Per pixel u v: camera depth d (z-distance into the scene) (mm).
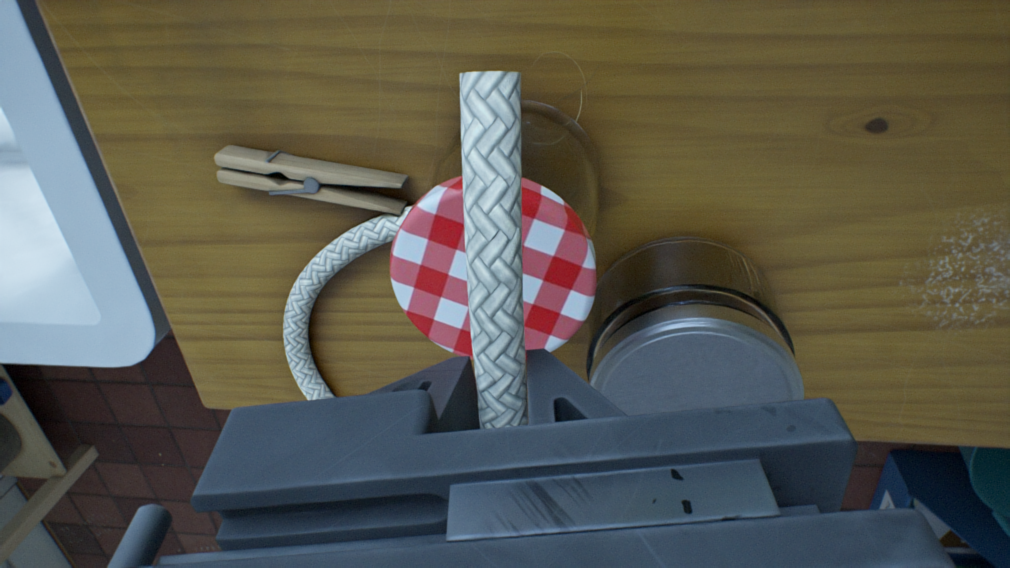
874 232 232
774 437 81
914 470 1375
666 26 205
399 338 289
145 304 314
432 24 215
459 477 84
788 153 221
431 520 90
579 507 80
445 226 164
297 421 95
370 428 92
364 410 95
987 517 1266
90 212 288
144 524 90
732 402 210
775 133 218
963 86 203
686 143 224
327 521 92
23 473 1737
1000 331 246
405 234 166
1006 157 212
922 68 201
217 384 321
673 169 230
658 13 204
